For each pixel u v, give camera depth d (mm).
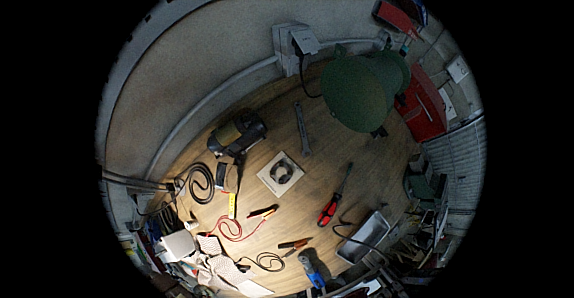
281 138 327
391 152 311
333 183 294
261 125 269
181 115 178
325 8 122
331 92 238
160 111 121
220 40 113
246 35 135
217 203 280
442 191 107
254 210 278
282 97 362
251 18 104
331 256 232
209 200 275
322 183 295
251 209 279
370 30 230
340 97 224
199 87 166
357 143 321
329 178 298
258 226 249
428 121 232
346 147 318
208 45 106
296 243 242
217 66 158
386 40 262
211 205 278
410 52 561
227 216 268
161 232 203
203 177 300
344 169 303
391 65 161
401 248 751
